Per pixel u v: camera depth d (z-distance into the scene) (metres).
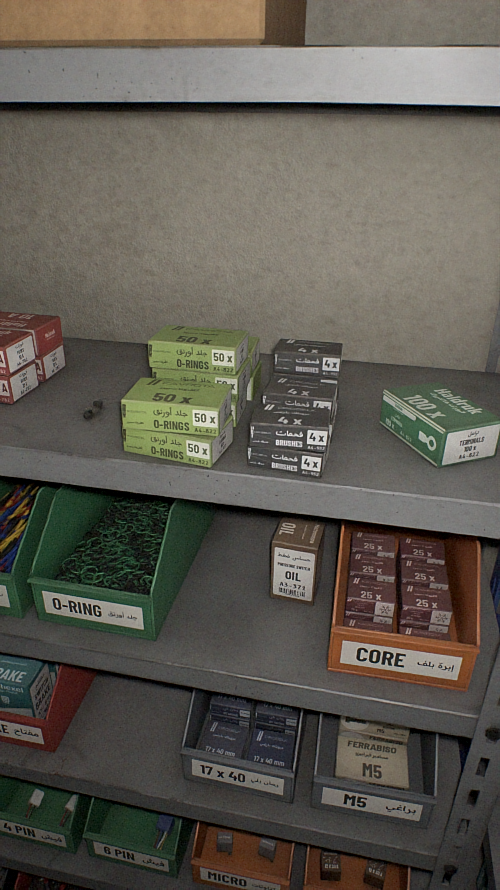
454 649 0.550
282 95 0.359
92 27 0.370
